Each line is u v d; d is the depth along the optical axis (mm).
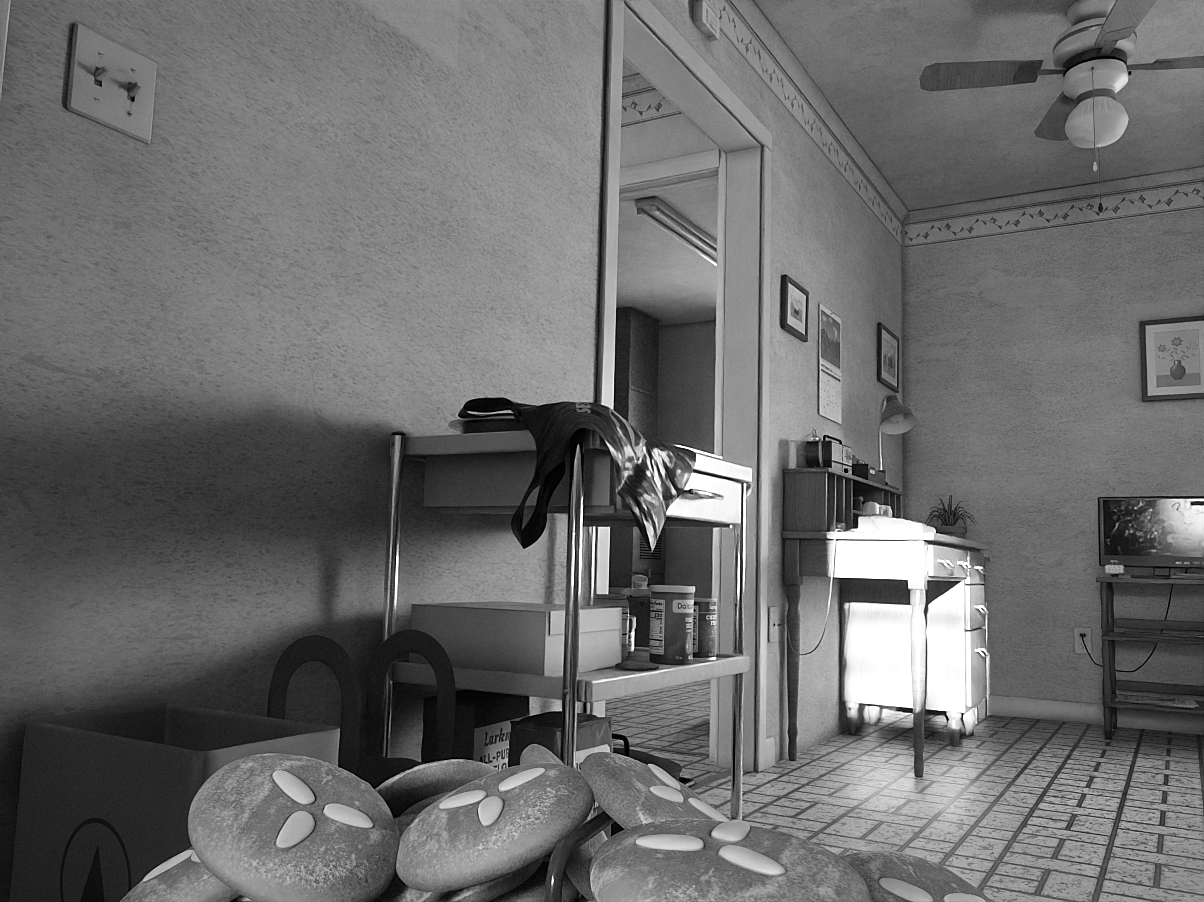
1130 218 4512
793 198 3599
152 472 1318
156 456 1324
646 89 3705
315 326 1576
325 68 1612
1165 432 4348
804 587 3570
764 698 3158
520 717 1694
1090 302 4557
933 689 3715
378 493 1688
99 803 1041
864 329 4369
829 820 2524
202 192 1400
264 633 1470
